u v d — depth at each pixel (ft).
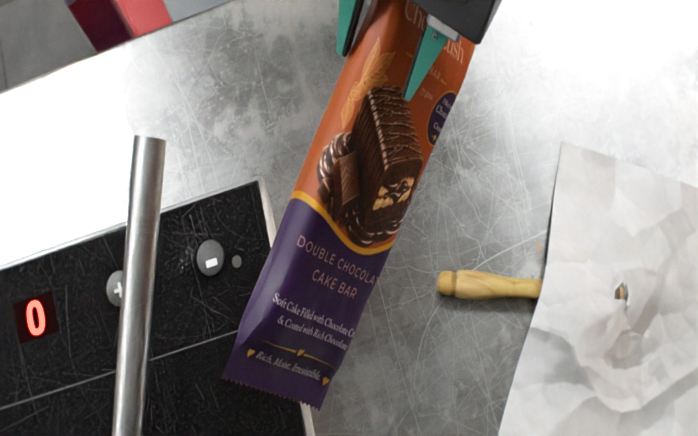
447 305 2.462
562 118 2.511
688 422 2.422
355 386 2.443
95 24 2.679
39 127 2.520
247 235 2.273
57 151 2.512
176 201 2.496
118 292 2.254
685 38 2.532
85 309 2.257
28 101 2.528
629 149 2.501
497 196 2.490
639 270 2.424
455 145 2.505
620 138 2.504
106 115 2.521
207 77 2.529
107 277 2.265
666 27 2.536
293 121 2.515
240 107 2.520
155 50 2.539
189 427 2.227
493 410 2.433
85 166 2.508
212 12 2.548
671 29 2.535
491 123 2.511
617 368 2.421
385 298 2.465
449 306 2.462
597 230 2.446
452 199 2.490
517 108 2.514
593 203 2.472
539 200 2.488
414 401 2.437
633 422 2.423
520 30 2.537
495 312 2.459
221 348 2.245
